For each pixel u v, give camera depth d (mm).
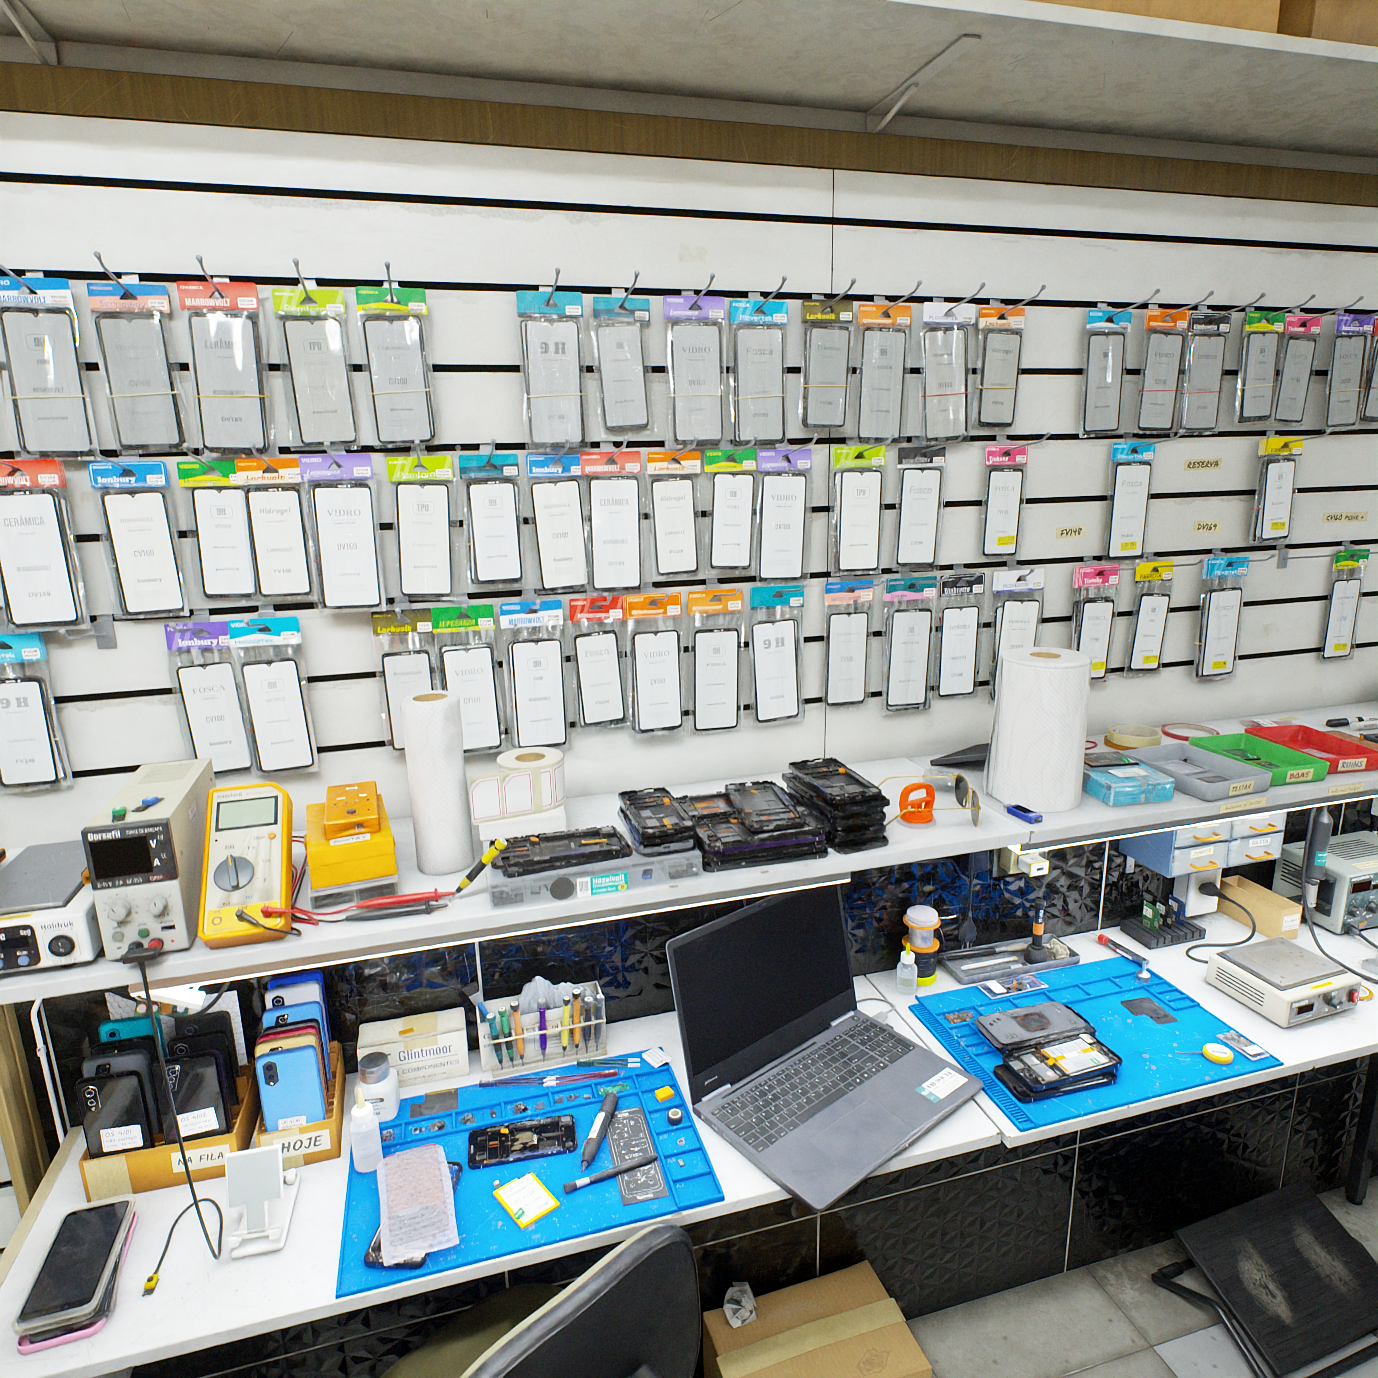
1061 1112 1273
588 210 1217
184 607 1159
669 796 1202
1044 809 1288
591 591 1318
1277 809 1353
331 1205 1146
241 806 1030
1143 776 1324
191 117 1055
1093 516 1533
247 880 981
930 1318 1879
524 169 1169
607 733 1378
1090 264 1424
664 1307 1047
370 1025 1380
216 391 1104
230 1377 1464
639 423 1272
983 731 1572
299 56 1074
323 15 980
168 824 924
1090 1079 1328
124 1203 1117
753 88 1197
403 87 1126
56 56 1022
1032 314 1416
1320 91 1253
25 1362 951
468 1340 1307
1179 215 1448
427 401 1175
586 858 1070
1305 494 1650
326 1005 1343
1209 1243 1877
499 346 1209
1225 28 1094
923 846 1179
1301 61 1155
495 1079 1375
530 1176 1176
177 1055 1211
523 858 1066
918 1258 1839
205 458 1141
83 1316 980
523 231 1185
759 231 1270
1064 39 1078
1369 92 1261
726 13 996
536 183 1176
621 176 1203
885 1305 1688
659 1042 1454
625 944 1485
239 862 990
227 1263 1065
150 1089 1182
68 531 1096
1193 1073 1347
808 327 1294
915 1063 1360
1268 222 1497
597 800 1370
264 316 1125
